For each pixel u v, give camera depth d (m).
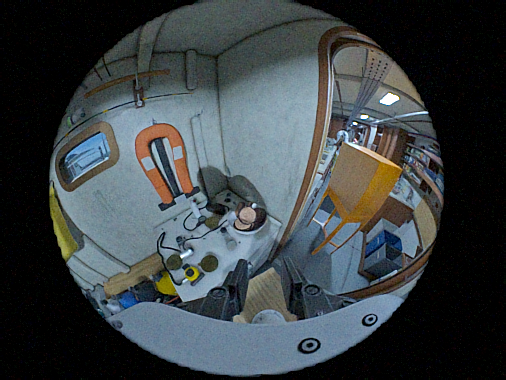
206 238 0.587
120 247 0.422
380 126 1.419
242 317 0.235
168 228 0.625
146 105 0.333
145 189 0.505
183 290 0.326
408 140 0.584
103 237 0.317
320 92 0.243
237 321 0.220
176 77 0.352
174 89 0.386
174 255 0.452
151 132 0.383
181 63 0.314
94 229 0.264
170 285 0.456
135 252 0.522
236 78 0.424
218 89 0.546
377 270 0.544
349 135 6.628
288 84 0.299
